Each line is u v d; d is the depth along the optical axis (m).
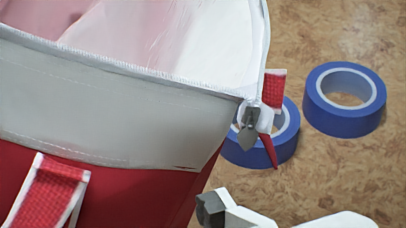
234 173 1.187
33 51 0.445
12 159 0.482
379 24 1.433
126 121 0.468
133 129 0.472
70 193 0.479
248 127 0.459
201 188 0.556
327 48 1.382
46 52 0.447
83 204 0.499
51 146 0.477
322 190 1.173
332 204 1.156
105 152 0.480
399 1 1.481
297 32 1.406
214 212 0.418
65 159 0.481
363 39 1.403
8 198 0.497
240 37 0.524
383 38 1.407
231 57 0.518
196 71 0.540
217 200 0.424
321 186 1.178
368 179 1.190
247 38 0.519
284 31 1.406
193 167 0.501
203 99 0.463
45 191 0.477
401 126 1.266
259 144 1.166
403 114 1.284
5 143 0.478
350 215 0.403
